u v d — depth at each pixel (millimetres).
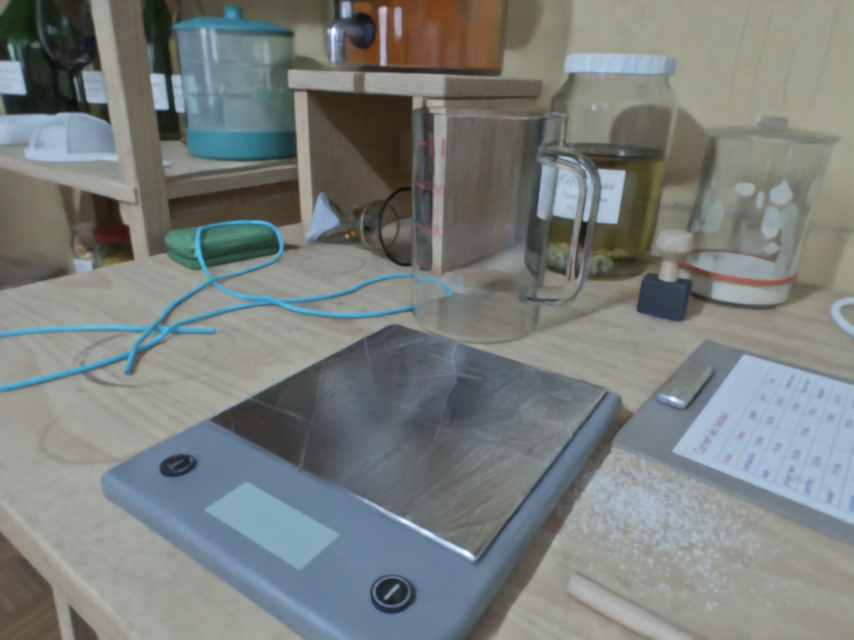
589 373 367
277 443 252
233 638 187
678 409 324
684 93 578
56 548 220
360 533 209
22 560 1163
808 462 281
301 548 201
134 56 542
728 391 344
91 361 359
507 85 559
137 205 585
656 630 187
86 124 732
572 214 521
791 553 230
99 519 234
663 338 421
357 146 652
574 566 220
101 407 311
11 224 1707
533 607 202
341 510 220
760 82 538
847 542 235
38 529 228
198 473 237
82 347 376
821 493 260
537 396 297
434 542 206
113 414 305
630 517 246
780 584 215
